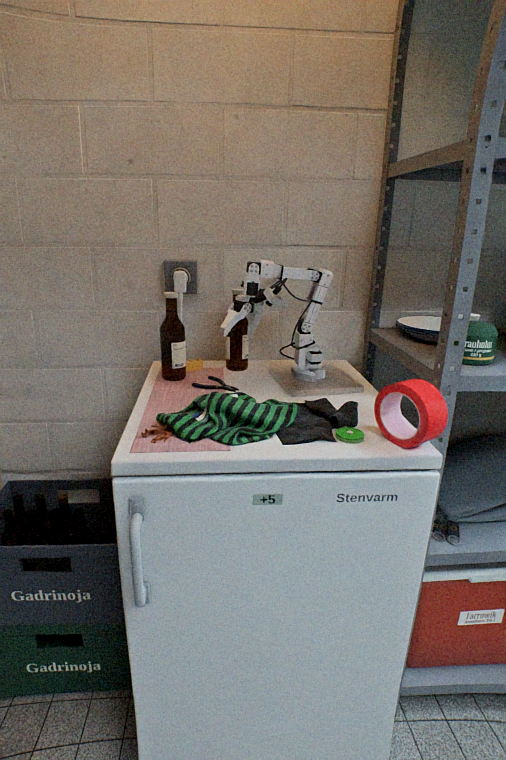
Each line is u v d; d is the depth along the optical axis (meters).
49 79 1.045
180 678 0.876
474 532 1.084
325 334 1.291
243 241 1.194
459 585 1.108
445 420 0.753
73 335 1.243
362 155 1.147
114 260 1.187
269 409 0.858
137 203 1.147
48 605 1.111
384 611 0.855
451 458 1.330
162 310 1.239
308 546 0.794
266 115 1.103
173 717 0.910
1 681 1.180
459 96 1.117
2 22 1.009
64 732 1.126
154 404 0.946
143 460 0.727
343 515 0.779
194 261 1.158
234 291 1.122
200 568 0.793
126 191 1.136
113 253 1.182
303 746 0.965
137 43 1.035
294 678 0.897
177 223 1.169
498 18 0.697
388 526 0.792
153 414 0.896
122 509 0.745
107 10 1.012
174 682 0.878
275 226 1.188
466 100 1.121
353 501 0.770
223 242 1.192
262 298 0.990
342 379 1.077
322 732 0.955
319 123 1.117
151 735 0.922
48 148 1.092
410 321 1.237
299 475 0.752
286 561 0.801
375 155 1.149
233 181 1.147
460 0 1.057
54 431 1.329
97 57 1.038
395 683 0.922
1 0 1.000
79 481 1.335
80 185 1.125
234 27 1.039
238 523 0.769
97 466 1.375
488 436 1.373
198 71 1.062
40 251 1.168
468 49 1.086
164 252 1.189
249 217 1.176
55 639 1.303
